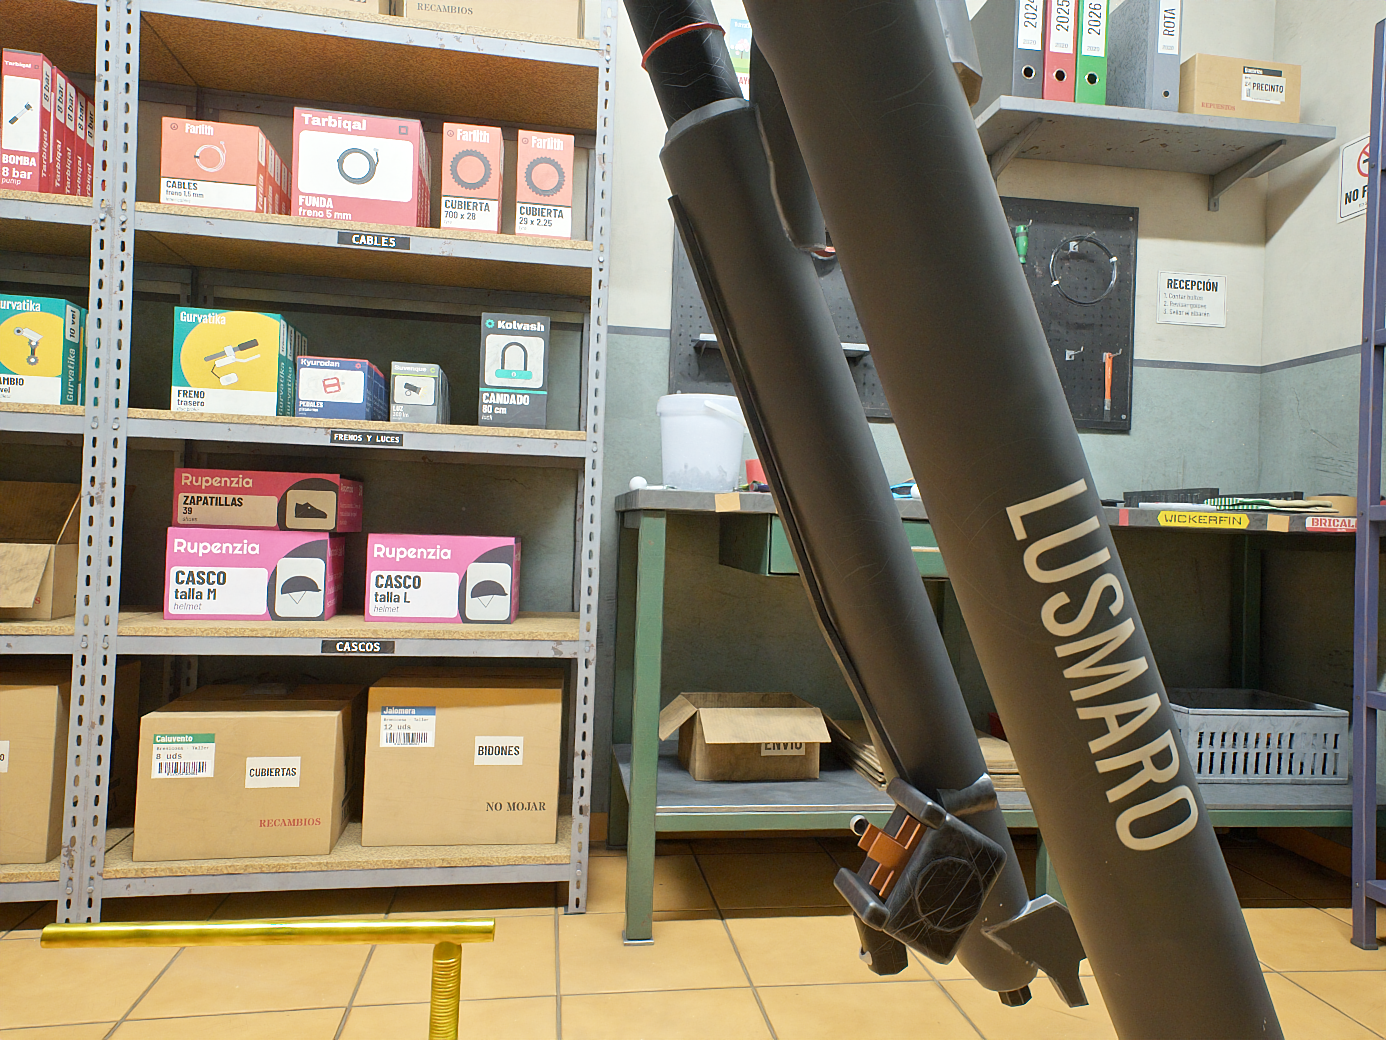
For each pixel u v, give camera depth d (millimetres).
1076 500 225
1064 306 2677
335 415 1964
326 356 2385
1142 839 226
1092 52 2403
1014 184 2678
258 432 1923
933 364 224
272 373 2014
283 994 1648
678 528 2518
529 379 2025
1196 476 2753
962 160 221
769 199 354
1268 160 2646
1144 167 2711
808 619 2570
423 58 2112
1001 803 2000
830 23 220
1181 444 2747
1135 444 2725
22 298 1878
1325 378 2562
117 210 1887
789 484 367
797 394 355
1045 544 223
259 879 1914
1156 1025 234
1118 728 225
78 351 1951
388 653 1956
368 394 1995
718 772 2094
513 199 2461
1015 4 2375
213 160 1934
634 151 2512
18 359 1875
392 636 1959
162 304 2328
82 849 1864
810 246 359
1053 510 223
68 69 2253
